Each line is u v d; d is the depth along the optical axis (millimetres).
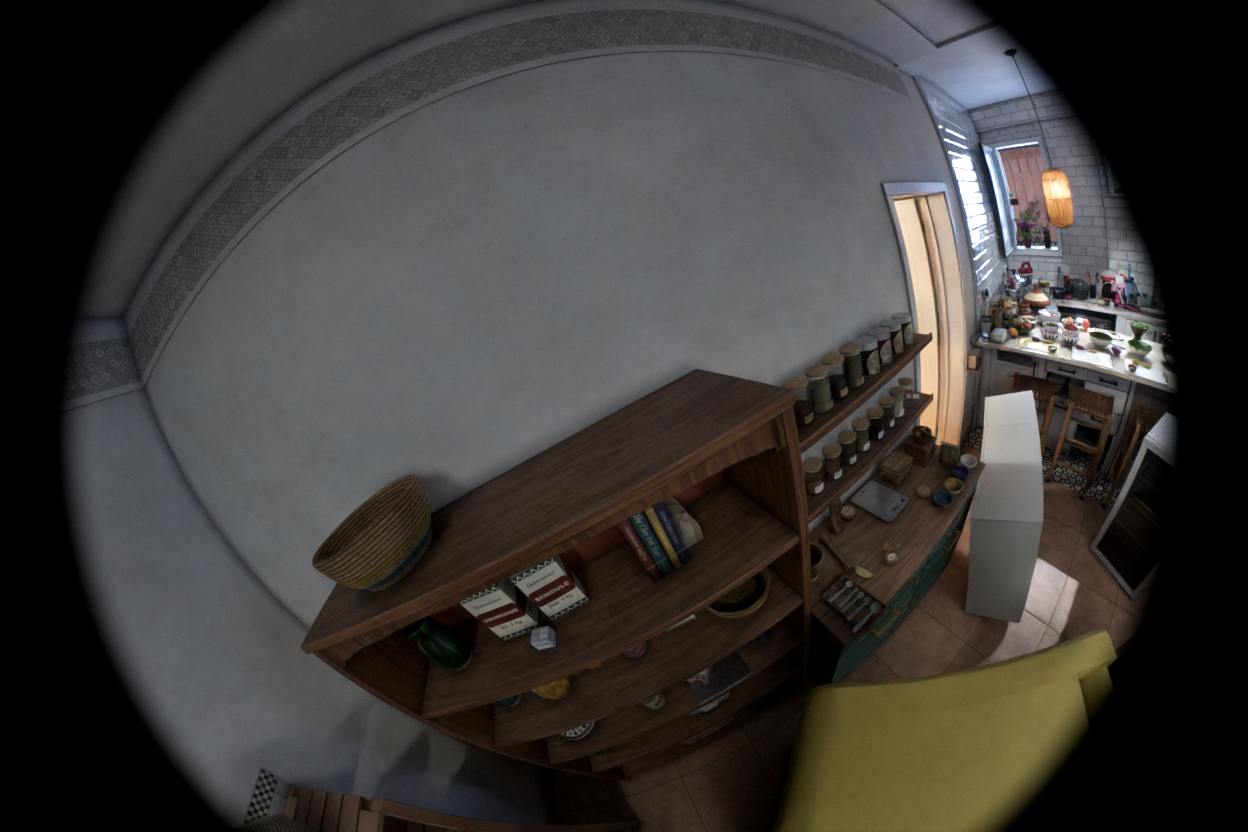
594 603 675
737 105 551
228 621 354
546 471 591
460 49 335
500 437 671
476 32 321
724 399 529
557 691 688
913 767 154
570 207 563
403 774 530
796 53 495
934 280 1260
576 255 600
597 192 566
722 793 796
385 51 269
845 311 844
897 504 939
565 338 648
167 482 306
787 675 947
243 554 509
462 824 305
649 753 868
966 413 1585
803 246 734
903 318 801
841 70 539
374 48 243
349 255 455
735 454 469
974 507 794
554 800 952
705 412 518
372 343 530
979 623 758
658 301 678
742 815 656
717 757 984
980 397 1576
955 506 765
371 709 649
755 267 715
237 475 467
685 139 564
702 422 492
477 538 469
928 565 848
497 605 611
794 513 575
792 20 428
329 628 369
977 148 910
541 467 619
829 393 753
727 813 691
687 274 676
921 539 774
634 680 705
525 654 599
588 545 806
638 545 616
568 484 505
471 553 434
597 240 601
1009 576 612
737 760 930
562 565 667
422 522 486
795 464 513
